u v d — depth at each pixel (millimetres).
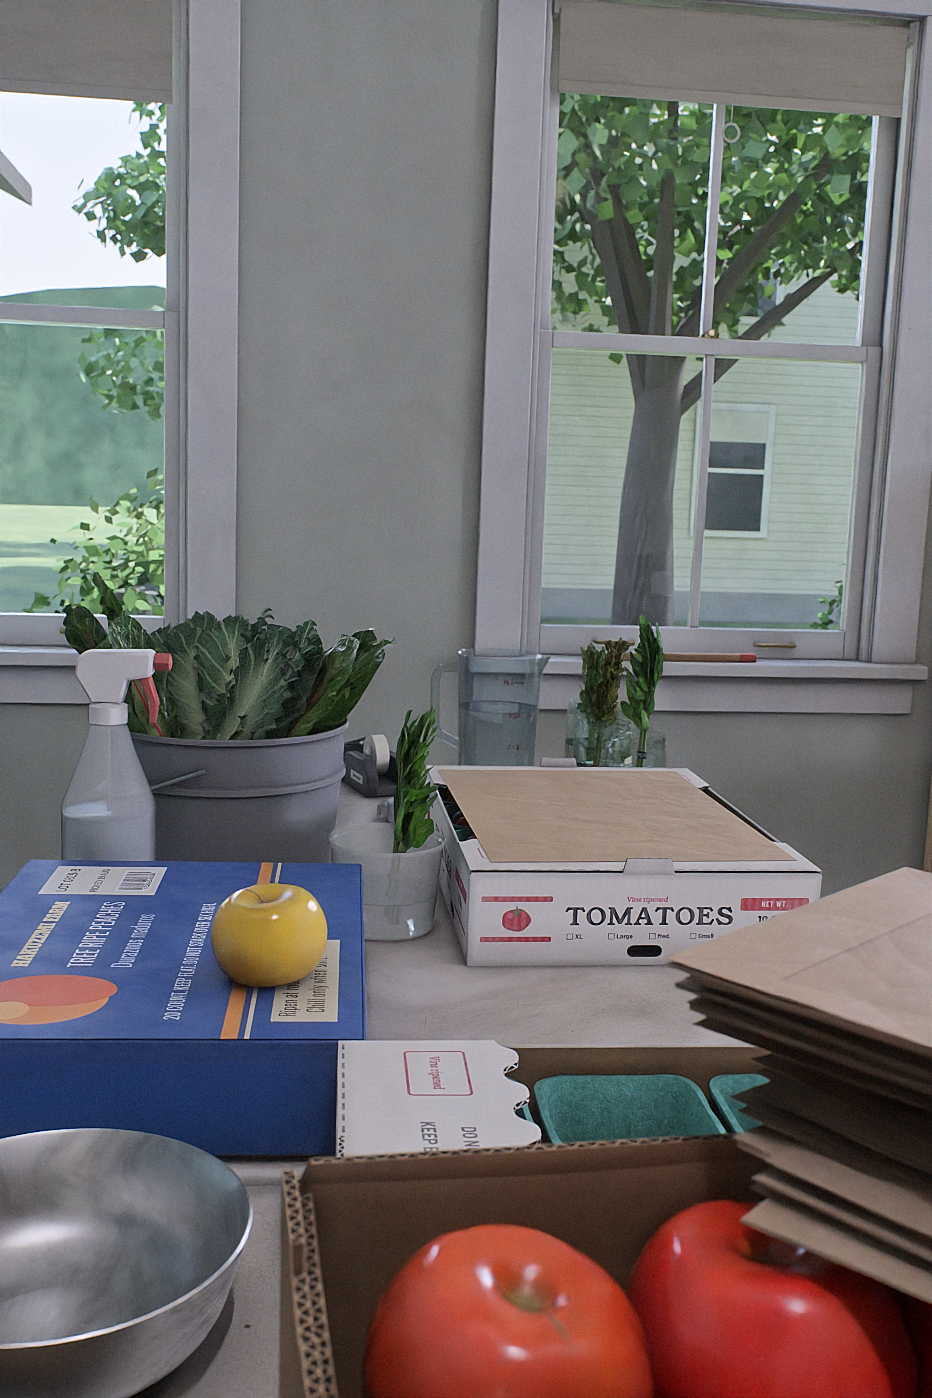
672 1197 477
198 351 2935
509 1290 412
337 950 1030
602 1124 853
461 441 3060
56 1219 750
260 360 2974
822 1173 427
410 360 3017
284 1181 438
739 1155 479
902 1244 397
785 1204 426
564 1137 849
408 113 2933
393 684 3128
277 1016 900
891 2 3010
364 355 3002
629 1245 477
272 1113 869
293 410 3000
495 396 3034
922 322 3135
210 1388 658
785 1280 406
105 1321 695
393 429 3036
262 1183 867
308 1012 908
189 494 2980
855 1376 392
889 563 3218
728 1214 451
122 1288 722
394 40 2906
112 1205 755
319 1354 353
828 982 446
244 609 3056
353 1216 456
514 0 2906
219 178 2885
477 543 3101
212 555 3008
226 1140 869
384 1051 833
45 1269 730
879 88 3053
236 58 2851
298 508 3036
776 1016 445
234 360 2948
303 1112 870
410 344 3011
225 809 1377
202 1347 688
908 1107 450
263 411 2992
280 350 2976
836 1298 401
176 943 1033
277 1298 732
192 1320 623
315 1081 868
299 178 2925
